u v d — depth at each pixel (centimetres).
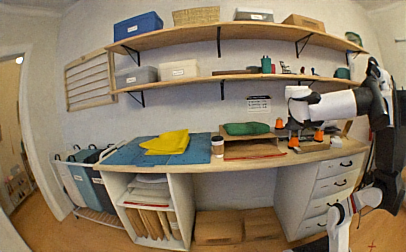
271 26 75.1
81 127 133.9
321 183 68.3
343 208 50.9
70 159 108.3
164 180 98.9
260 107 116.9
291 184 99.8
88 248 85.7
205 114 121.8
